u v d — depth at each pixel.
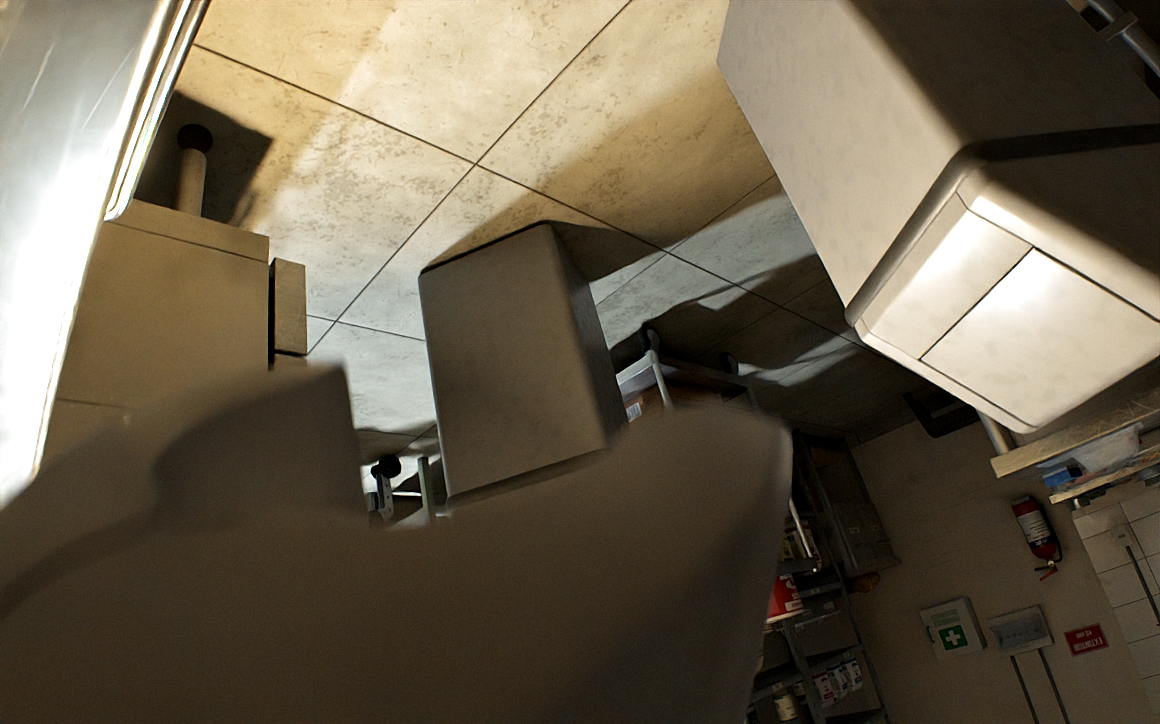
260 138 1.102
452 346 1.439
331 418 0.132
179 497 0.085
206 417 0.094
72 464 0.077
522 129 1.232
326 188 1.251
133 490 0.072
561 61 1.107
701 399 2.233
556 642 0.052
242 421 0.103
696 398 2.214
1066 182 0.585
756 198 1.597
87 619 0.051
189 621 0.052
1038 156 0.602
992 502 3.444
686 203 1.556
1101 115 0.637
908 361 0.849
